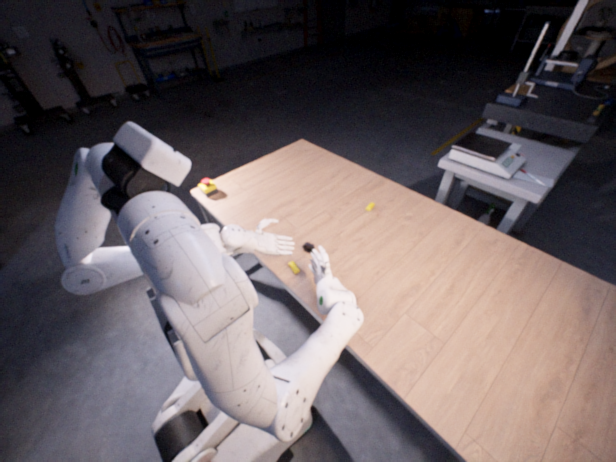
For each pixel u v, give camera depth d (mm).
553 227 2203
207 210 1433
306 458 1255
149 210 373
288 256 1094
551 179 1263
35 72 4218
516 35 5945
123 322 1806
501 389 721
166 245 332
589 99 1798
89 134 4075
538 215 2312
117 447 1324
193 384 1161
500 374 747
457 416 684
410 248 1089
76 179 567
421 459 1230
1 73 3729
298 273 1031
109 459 1292
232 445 1004
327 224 1216
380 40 7704
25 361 1654
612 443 631
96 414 1430
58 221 582
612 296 893
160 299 321
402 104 4235
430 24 7907
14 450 1338
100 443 1339
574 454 621
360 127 3730
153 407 1439
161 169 405
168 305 314
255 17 6030
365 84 5022
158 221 360
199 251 337
